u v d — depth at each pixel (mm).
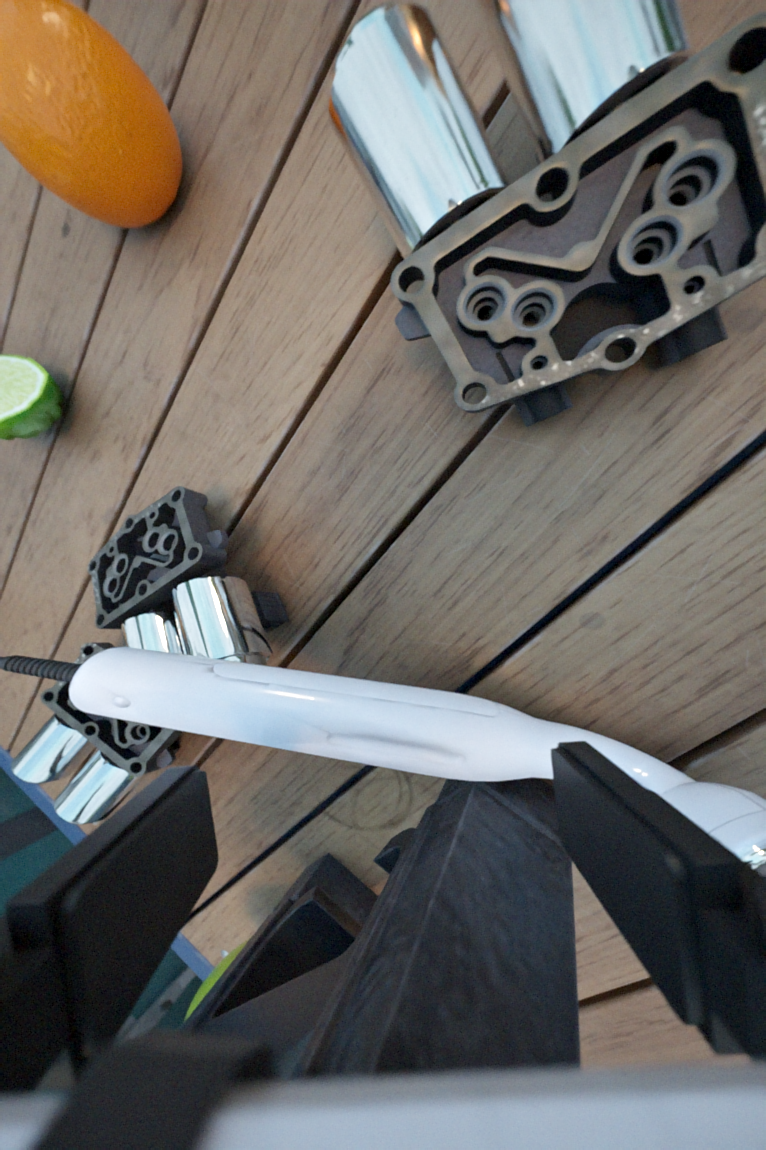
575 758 79
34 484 248
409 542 159
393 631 169
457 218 102
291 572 184
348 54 87
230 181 161
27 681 293
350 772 191
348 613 176
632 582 131
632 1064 162
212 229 168
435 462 149
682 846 51
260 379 172
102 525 229
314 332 159
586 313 111
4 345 234
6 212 214
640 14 76
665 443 121
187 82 160
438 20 124
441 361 142
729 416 115
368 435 158
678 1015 52
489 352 114
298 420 172
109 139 138
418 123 90
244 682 119
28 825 468
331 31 137
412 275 108
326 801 224
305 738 119
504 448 139
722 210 89
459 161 92
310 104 147
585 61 81
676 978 51
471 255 104
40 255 210
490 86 122
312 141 146
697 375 116
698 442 118
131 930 60
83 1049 51
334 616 179
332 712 117
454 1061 65
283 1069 79
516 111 121
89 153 140
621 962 156
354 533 168
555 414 129
